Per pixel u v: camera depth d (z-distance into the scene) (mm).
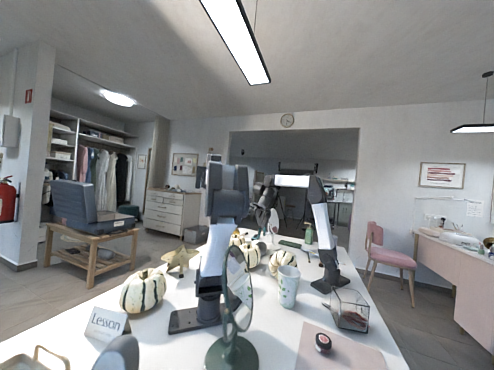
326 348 393
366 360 393
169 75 2207
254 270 770
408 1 1139
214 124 3474
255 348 400
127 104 3106
